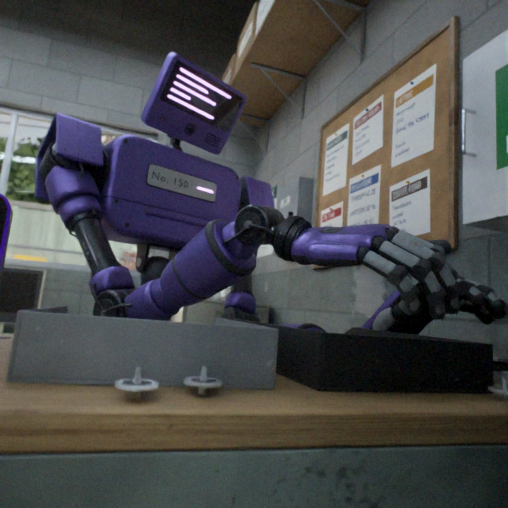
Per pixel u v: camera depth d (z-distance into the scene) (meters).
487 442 0.404
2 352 0.536
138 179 1.312
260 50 2.105
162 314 0.977
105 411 0.305
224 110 1.508
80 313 2.594
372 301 1.442
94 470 0.297
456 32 1.203
